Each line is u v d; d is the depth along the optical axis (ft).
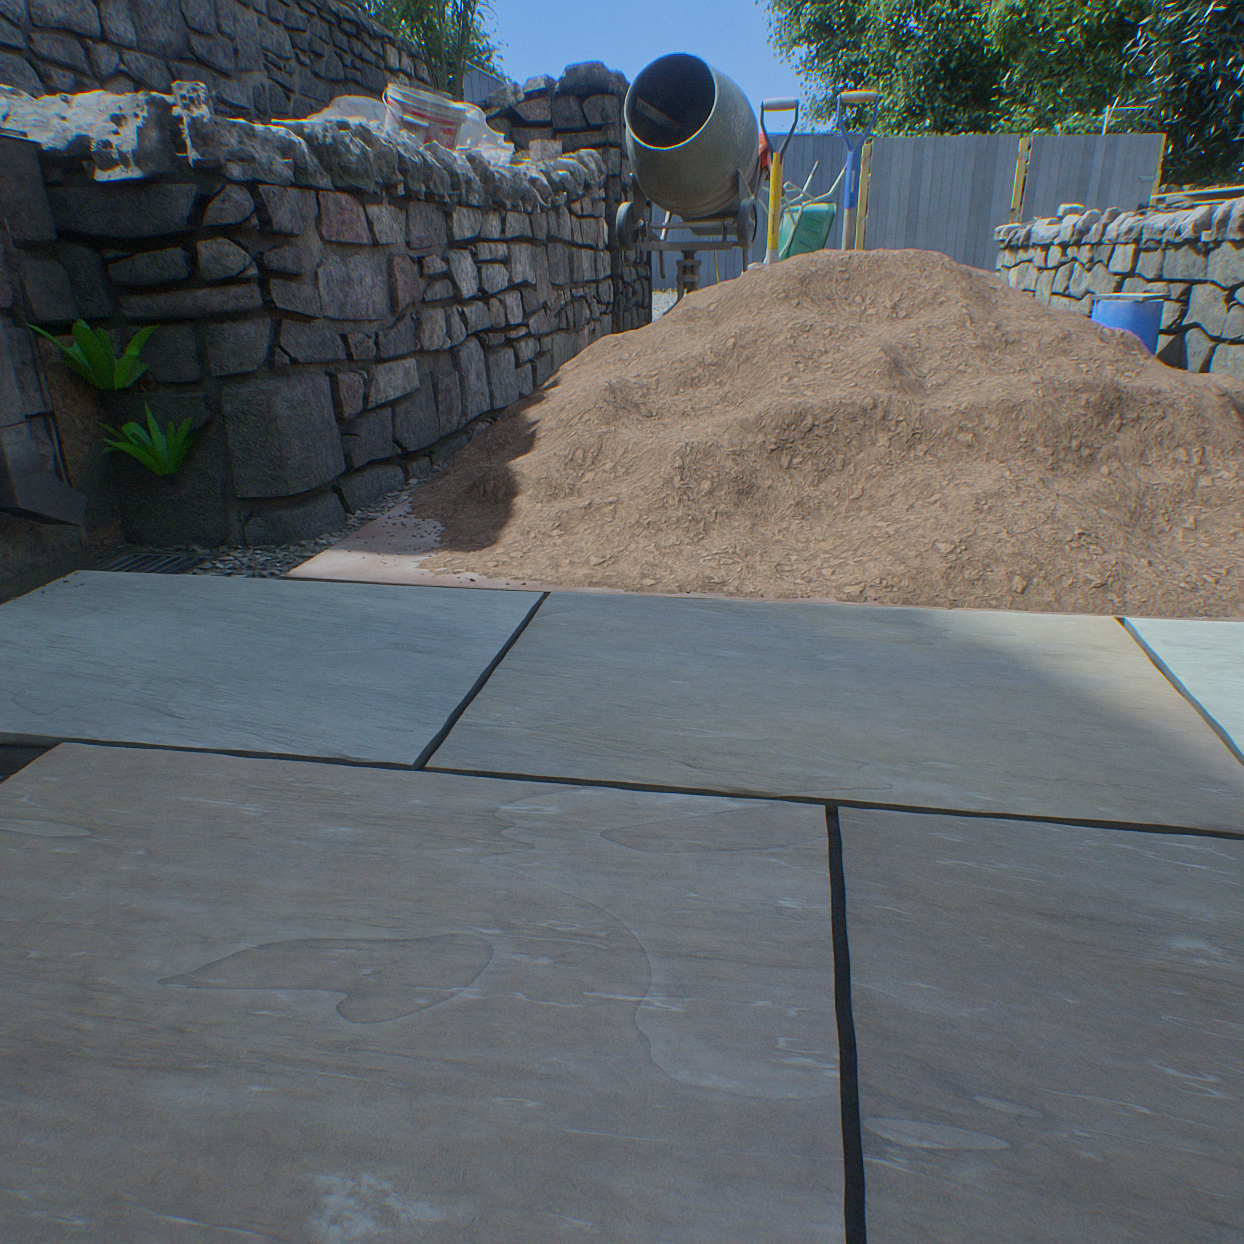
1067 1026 2.280
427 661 4.413
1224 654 4.328
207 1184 1.934
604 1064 2.201
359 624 4.873
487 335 10.678
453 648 4.556
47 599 5.293
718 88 13.316
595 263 17.173
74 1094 2.148
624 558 5.740
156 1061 2.234
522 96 17.850
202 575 5.643
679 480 6.154
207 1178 1.946
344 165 6.995
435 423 8.985
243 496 6.431
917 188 40.815
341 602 5.191
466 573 5.760
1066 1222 1.822
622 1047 2.249
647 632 4.687
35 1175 1.957
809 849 2.979
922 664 4.273
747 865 2.910
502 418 8.218
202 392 6.255
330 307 6.987
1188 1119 2.035
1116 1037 2.246
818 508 6.182
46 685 4.217
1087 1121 2.036
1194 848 2.952
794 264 8.318
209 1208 1.886
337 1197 1.902
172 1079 2.183
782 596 5.268
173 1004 2.395
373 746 3.631
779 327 7.631
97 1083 2.176
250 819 3.180
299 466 6.523
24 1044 2.289
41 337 5.918
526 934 2.630
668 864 2.916
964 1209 1.851
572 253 14.971
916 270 8.132
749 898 2.752
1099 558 5.169
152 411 6.270
